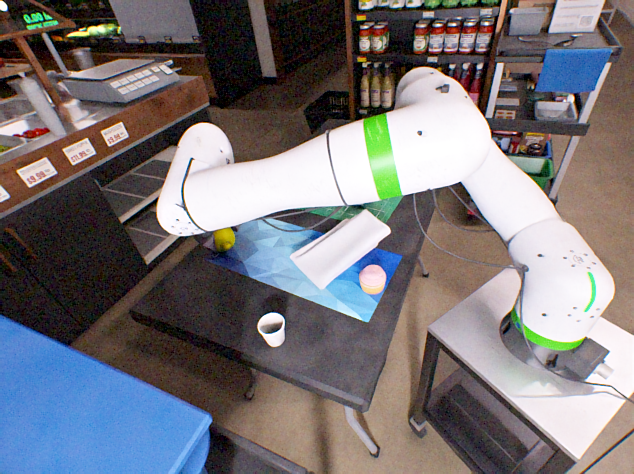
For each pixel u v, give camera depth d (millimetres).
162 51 4027
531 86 2040
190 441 281
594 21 1649
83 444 287
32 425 303
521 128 1665
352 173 473
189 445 280
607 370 665
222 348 712
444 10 1984
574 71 1394
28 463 280
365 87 2466
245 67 4316
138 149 2165
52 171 1363
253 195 528
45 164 1337
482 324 821
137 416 300
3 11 1480
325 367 653
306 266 829
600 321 801
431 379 970
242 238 977
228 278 859
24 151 1303
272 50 4373
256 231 997
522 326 668
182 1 3522
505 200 699
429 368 915
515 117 1744
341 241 853
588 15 1644
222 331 738
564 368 717
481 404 974
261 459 478
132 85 1643
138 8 3783
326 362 661
